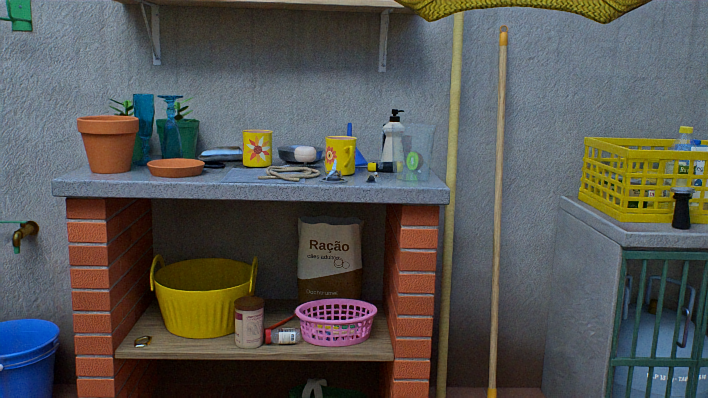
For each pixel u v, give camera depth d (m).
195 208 2.026
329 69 1.954
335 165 1.641
